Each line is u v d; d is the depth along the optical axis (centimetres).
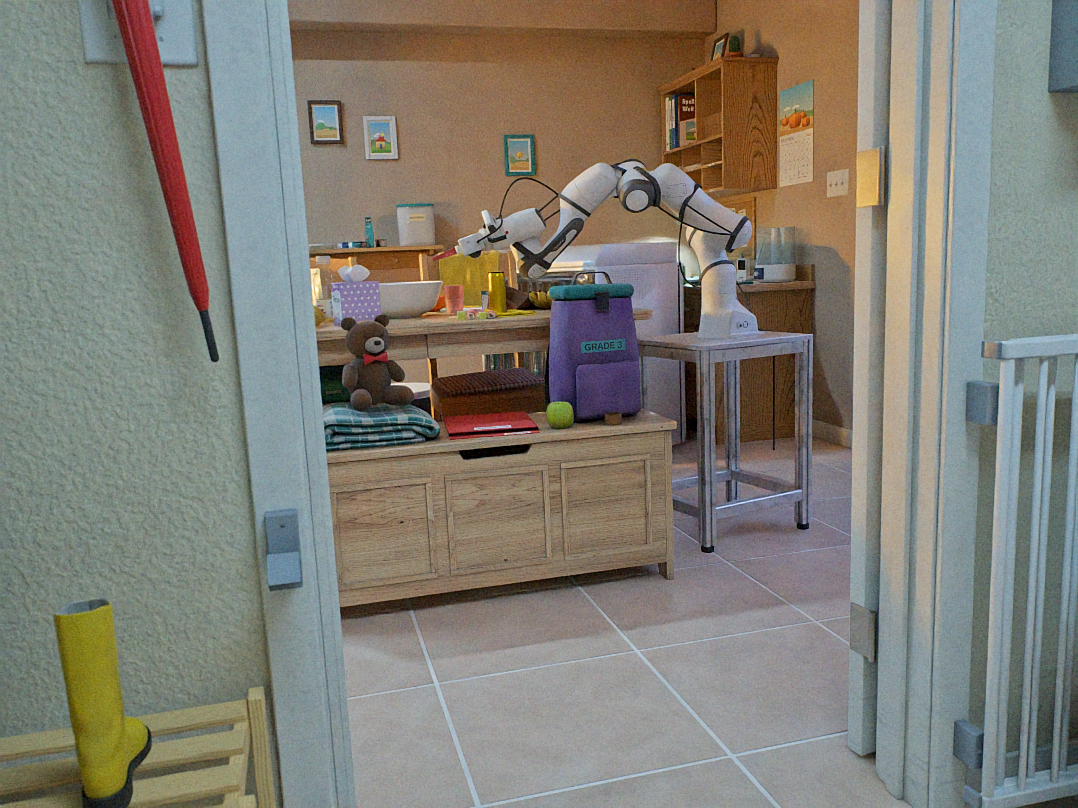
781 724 173.3
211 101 99.8
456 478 231.4
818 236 420.2
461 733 175.3
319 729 112.9
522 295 306.9
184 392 103.7
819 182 415.7
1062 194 132.1
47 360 99.4
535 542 240.5
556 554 242.7
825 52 402.3
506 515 237.1
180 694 108.9
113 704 85.5
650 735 171.5
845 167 395.4
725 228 271.3
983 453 135.4
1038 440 127.5
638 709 181.5
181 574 106.8
